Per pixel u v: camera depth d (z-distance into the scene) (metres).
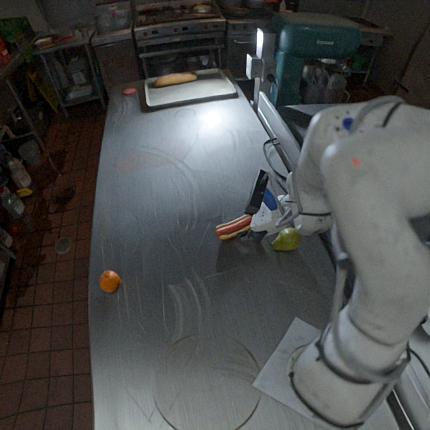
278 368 0.564
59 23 2.425
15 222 1.925
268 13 2.551
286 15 1.100
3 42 1.949
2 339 1.359
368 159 0.173
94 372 0.560
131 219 0.844
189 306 0.676
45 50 2.086
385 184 0.165
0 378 1.230
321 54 1.181
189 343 0.617
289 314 0.658
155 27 2.193
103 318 0.648
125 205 0.879
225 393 0.541
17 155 2.469
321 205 0.425
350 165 0.177
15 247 1.778
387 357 0.218
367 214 0.166
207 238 0.801
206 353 0.602
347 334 0.242
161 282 0.716
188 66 3.017
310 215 0.439
